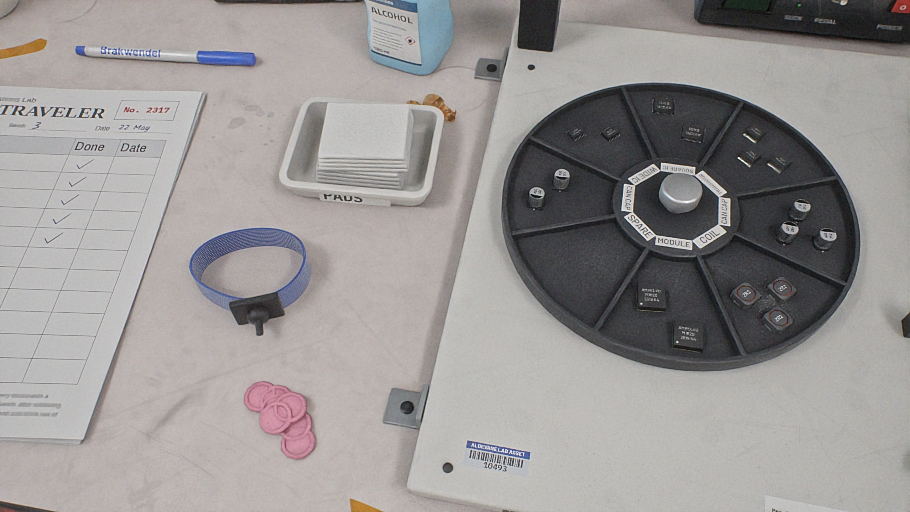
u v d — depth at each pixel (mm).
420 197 508
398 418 439
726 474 403
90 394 450
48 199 534
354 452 431
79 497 421
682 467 406
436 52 588
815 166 506
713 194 487
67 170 548
